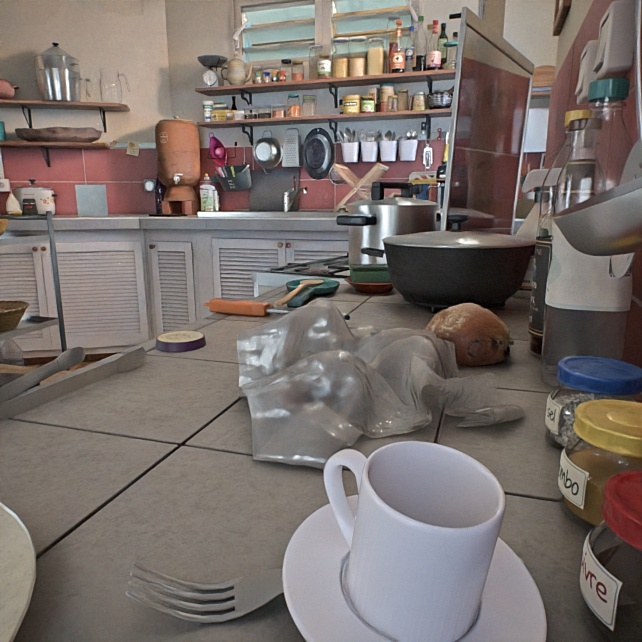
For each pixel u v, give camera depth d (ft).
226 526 1.043
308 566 0.826
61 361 2.013
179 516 1.077
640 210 0.925
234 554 0.961
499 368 2.000
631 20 2.156
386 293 3.592
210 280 11.184
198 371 1.984
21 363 7.667
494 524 0.687
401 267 2.949
